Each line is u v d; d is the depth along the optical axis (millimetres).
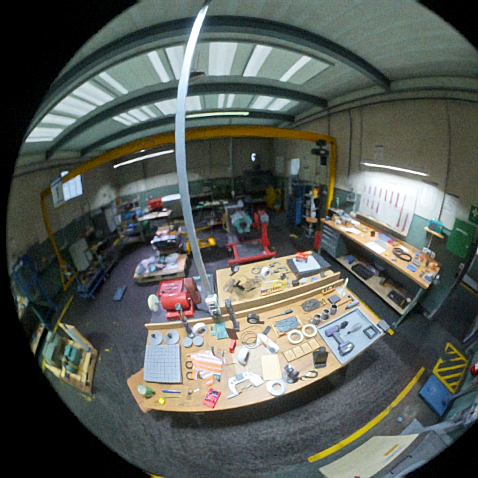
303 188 4550
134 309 1721
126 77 646
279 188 6908
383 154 2133
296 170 8248
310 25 569
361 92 1970
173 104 2313
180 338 857
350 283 2643
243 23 504
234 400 522
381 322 947
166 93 1661
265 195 7893
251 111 3935
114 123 1772
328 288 1350
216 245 3919
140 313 1695
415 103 1153
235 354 822
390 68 961
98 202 3316
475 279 1770
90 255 2420
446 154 1070
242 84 2168
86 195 2523
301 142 4527
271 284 1449
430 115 1033
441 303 1359
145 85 1127
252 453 359
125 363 853
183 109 475
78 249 1872
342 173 3251
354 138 2631
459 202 1070
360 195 2903
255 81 2105
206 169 6501
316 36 758
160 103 2015
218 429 570
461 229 1031
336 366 729
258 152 7091
